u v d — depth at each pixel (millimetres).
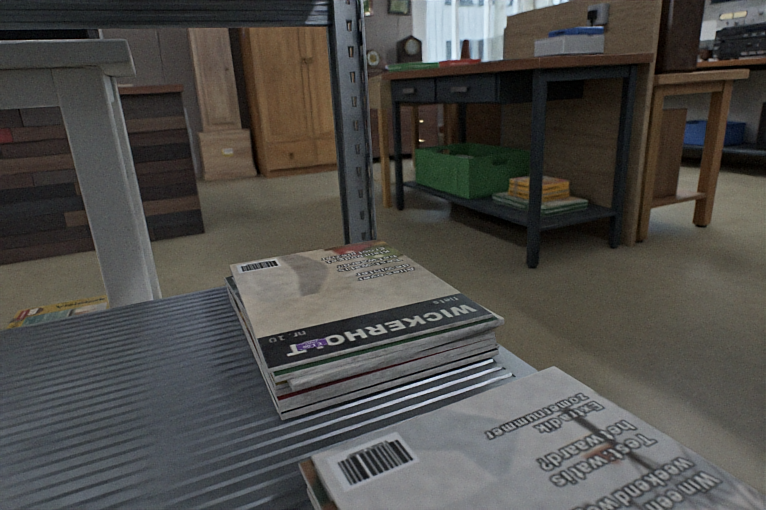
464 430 342
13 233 2601
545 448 321
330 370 406
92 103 698
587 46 1966
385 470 310
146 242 1112
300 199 3788
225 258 2526
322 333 449
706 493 280
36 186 2591
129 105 2666
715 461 1049
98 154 717
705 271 2024
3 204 2557
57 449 388
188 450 378
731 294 1808
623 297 1834
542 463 308
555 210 2273
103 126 711
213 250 2668
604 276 2032
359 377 423
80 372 498
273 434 391
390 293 526
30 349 550
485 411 360
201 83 4607
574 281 2000
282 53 4495
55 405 445
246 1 629
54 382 481
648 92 2131
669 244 2359
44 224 2647
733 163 4211
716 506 271
